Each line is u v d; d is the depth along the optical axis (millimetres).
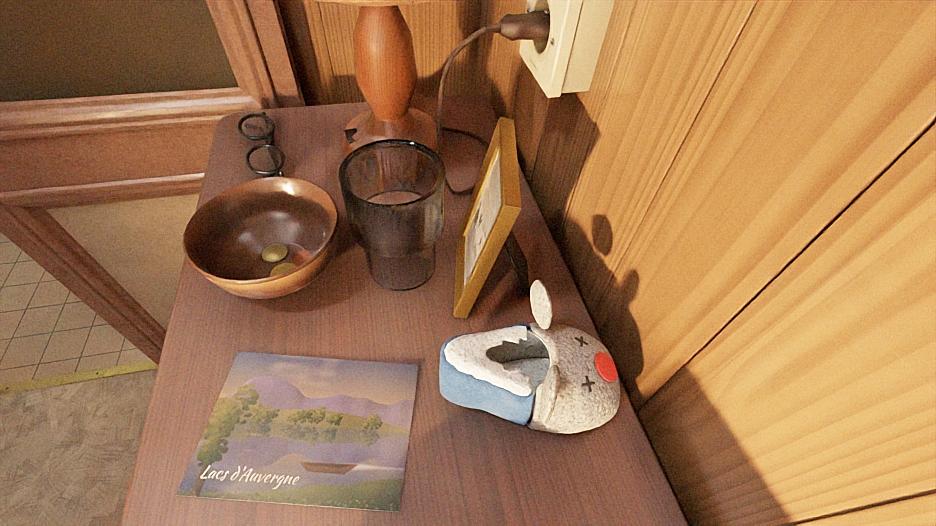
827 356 189
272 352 348
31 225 678
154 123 596
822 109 176
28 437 1037
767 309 216
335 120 558
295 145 521
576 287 406
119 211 708
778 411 218
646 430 345
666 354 304
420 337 363
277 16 534
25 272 1338
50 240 708
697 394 277
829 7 168
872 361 171
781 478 222
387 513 280
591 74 346
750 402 235
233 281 318
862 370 175
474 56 678
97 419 1071
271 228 412
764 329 219
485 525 279
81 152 610
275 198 405
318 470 294
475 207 389
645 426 345
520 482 296
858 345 175
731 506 261
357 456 301
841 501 192
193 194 715
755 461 238
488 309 385
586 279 412
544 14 338
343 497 284
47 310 1257
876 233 163
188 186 686
